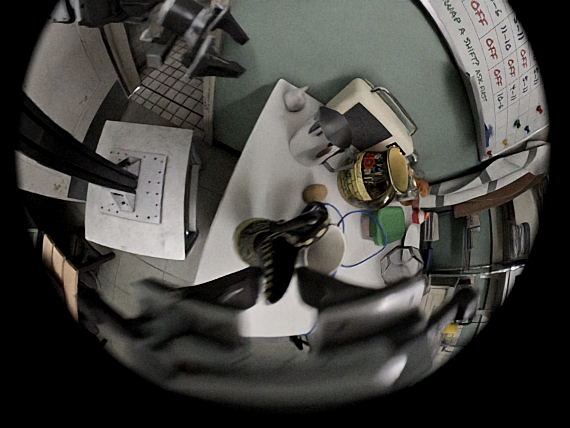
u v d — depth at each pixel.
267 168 0.286
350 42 0.263
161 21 0.112
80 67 0.219
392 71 0.277
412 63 0.236
